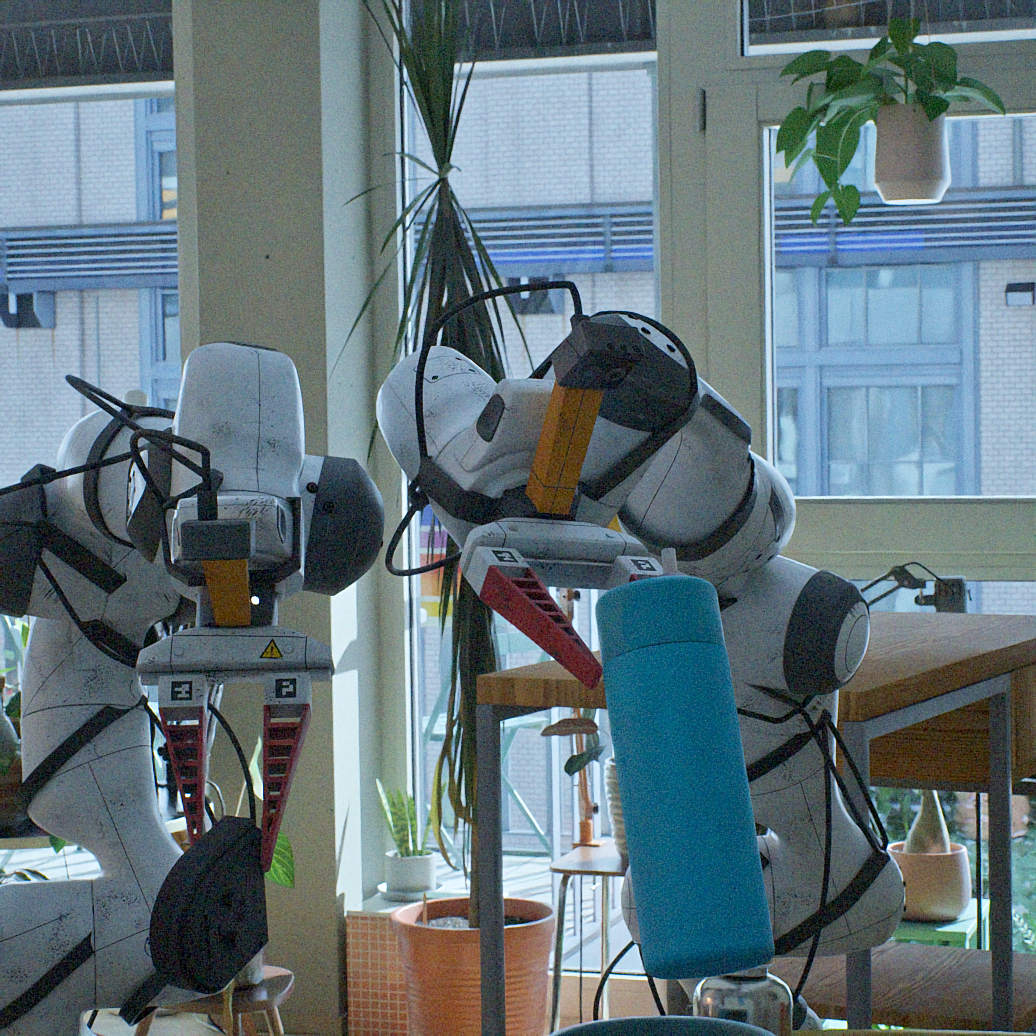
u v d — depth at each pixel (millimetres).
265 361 1738
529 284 1615
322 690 5338
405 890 5405
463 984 4894
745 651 2076
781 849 2279
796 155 5216
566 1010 5488
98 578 2128
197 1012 4470
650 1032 1812
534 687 3102
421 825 5651
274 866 4705
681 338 5339
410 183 5593
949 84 4892
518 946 4904
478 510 1637
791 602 2062
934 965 3793
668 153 5327
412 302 5603
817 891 2261
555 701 3090
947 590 4711
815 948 2180
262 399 1720
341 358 5379
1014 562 5145
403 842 5426
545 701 3096
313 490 1801
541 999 4984
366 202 5516
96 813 2146
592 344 1557
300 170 5299
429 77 5007
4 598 2124
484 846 3144
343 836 5385
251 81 5324
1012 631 3612
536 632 1525
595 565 1616
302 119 5292
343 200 5391
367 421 5519
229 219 5354
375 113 5529
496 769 3141
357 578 1838
